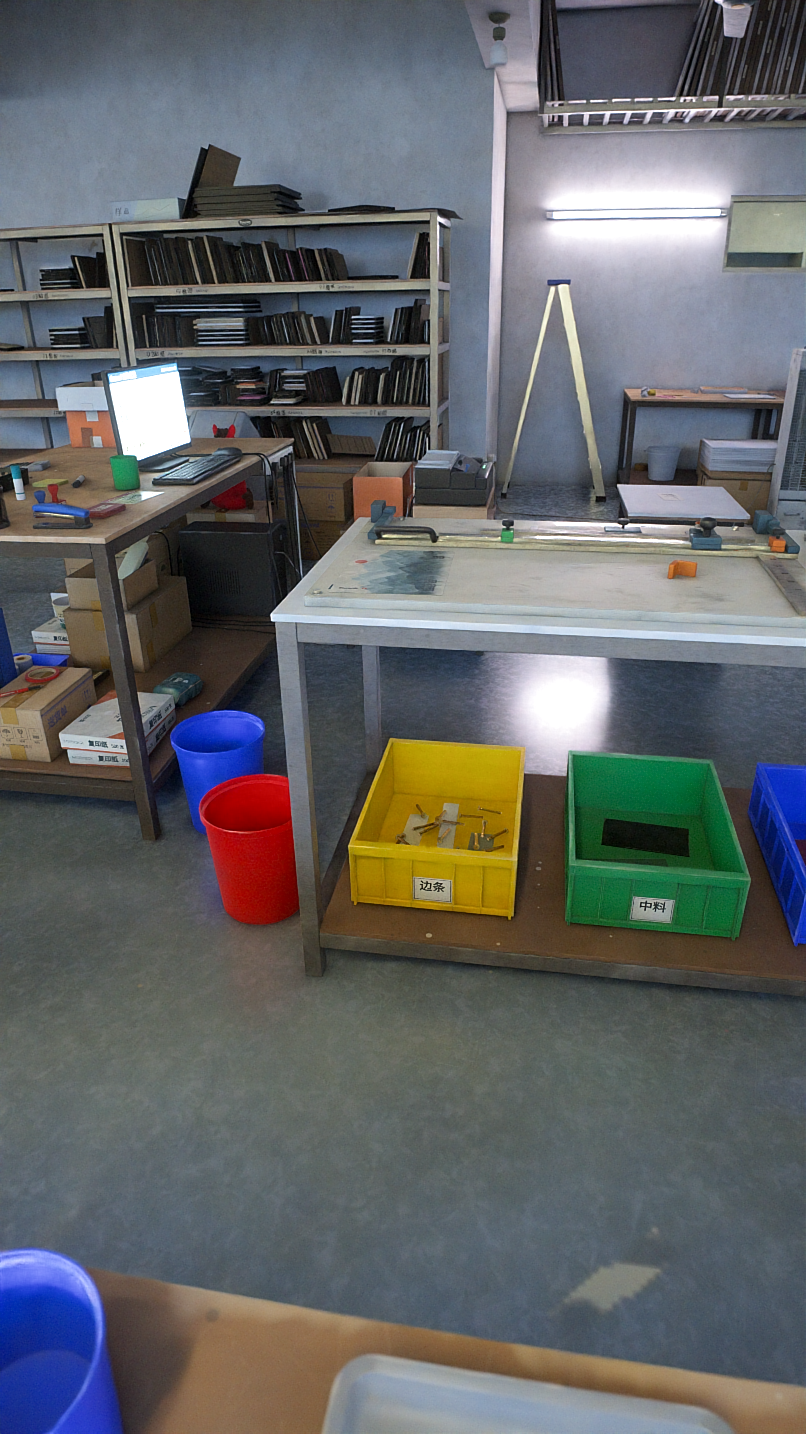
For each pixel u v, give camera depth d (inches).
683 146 221.92
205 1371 17.31
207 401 196.03
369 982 73.48
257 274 183.80
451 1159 57.98
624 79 217.53
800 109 201.23
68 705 97.98
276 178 199.34
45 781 92.32
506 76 188.73
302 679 62.00
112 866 89.15
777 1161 57.21
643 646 55.90
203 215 180.30
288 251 180.50
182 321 191.75
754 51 188.62
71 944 78.23
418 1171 57.19
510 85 196.80
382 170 194.96
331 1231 53.45
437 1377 16.34
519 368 253.71
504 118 218.45
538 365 252.44
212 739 97.41
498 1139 59.33
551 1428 16.03
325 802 100.08
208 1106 62.12
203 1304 18.55
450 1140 59.33
